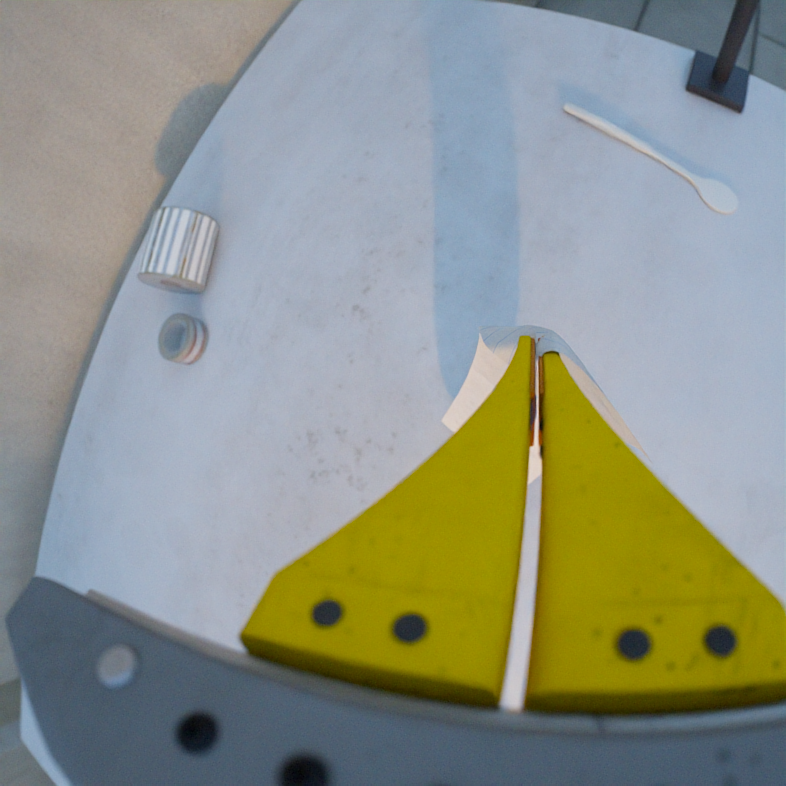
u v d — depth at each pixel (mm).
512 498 69
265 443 399
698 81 285
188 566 417
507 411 93
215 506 411
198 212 394
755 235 274
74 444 502
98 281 501
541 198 339
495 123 359
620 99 321
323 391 385
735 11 199
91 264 479
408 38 403
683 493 280
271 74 463
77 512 490
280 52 465
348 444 372
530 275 337
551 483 71
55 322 468
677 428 287
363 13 431
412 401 358
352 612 53
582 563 54
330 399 382
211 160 473
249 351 416
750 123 276
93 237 463
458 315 353
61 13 271
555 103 342
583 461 73
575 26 341
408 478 78
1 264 369
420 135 383
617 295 312
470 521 65
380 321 374
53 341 476
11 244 370
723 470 271
